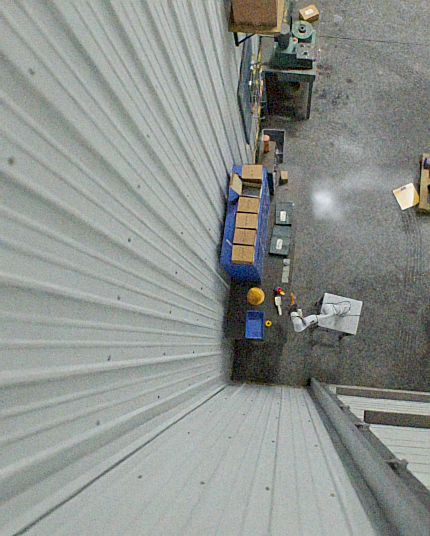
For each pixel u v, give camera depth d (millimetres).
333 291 4545
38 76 834
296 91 4763
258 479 1299
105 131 1134
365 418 2131
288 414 2577
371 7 5327
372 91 5067
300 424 2282
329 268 4599
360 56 5172
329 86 5080
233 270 3151
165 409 1989
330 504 1143
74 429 1111
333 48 5196
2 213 763
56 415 1015
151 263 1582
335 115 4996
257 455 1576
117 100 1176
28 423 903
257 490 1201
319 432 2032
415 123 4976
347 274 4585
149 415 1750
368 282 4566
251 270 3079
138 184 1413
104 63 1100
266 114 4978
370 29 5256
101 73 1060
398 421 2128
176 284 2001
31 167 839
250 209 2875
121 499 1007
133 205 1387
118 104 1193
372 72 5123
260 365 4379
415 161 4871
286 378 4351
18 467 859
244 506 1075
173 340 2032
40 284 879
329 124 4970
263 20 2524
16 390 852
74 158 992
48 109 873
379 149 4902
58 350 1000
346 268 4599
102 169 1144
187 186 2029
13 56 756
